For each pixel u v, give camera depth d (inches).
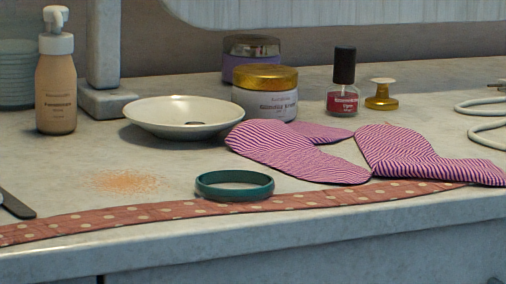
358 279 37.05
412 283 38.20
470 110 47.20
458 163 39.76
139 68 50.94
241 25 45.17
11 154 38.50
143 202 34.73
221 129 40.82
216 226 33.20
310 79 51.64
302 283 36.02
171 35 51.20
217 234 33.16
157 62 51.28
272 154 39.94
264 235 33.96
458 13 50.10
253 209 34.52
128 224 32.74
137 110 42.35
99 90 43.89
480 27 59.44
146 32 50.56
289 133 41.26
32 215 32.73
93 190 35.41
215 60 52.67
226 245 33.42
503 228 39.42
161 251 32.43
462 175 38.14
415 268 38.06
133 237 31.97
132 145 40.30
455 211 37.24
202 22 44.32
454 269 38.91
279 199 35.56
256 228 33.75
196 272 34.01
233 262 34.54
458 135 44.22
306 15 46.47
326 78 52.02
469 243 38.88
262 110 43.58
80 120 43.00
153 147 40.22
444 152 41.88
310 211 34.90
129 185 36.08
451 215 37.21
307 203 35.36
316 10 46.64
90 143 40.24
